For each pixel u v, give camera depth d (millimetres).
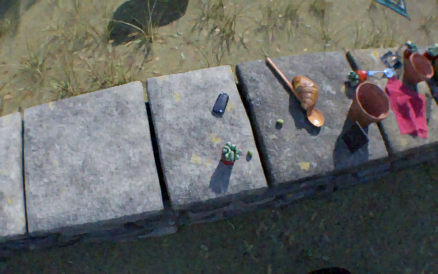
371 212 1590
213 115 1014
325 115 1003
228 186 939
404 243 1518
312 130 987
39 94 1902
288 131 988
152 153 991
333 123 993
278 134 986
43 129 1021
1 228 917
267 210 1626
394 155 961
